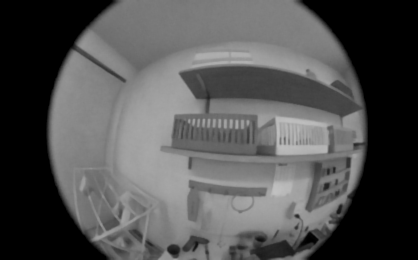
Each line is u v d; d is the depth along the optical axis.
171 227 0.418
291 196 0.292
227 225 0.350
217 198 0.408
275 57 0.473
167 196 0.478
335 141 0.116
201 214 0.404
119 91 0.790
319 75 0.319
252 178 0.388
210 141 0.249
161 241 0.393
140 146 0.617
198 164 0.473
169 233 0.406
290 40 0.352
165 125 0.581
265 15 0.234
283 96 0.360
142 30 0.395
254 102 0.460
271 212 0.304
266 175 0.371
